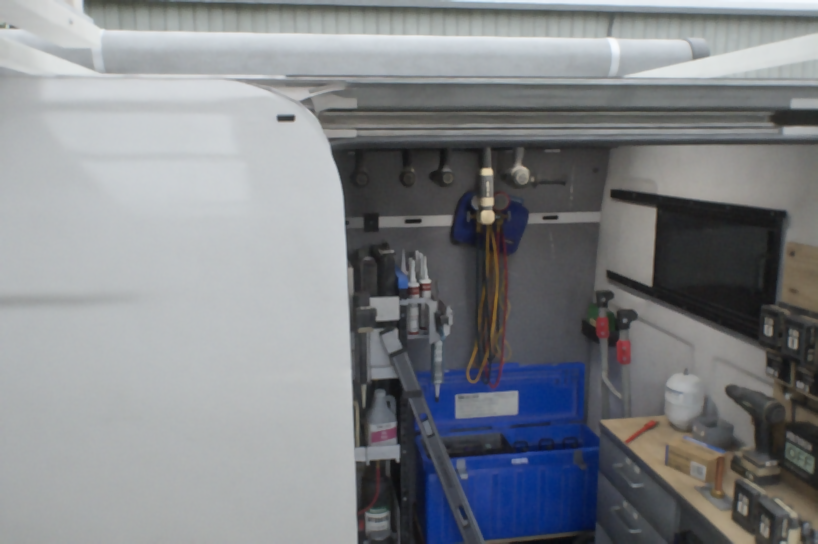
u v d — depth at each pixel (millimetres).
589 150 2940
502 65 2535
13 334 1005
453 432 3126
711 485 1901
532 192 2984
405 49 2468
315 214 1088
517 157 2476
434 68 2506
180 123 1085
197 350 1035
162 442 1019
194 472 1025
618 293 2937
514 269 3084
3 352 1001
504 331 2988
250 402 1040
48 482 1000
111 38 2324
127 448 1013
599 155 2957
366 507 2936
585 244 3104
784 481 1927
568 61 2566
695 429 2178
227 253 1058
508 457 2888
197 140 1083
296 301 1064
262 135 1100
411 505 3236
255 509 1038
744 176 2078
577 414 3228
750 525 1668
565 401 3234
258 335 1050
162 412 1020
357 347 2616
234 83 1116
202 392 1031
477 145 1328
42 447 1000
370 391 3104
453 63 2505
